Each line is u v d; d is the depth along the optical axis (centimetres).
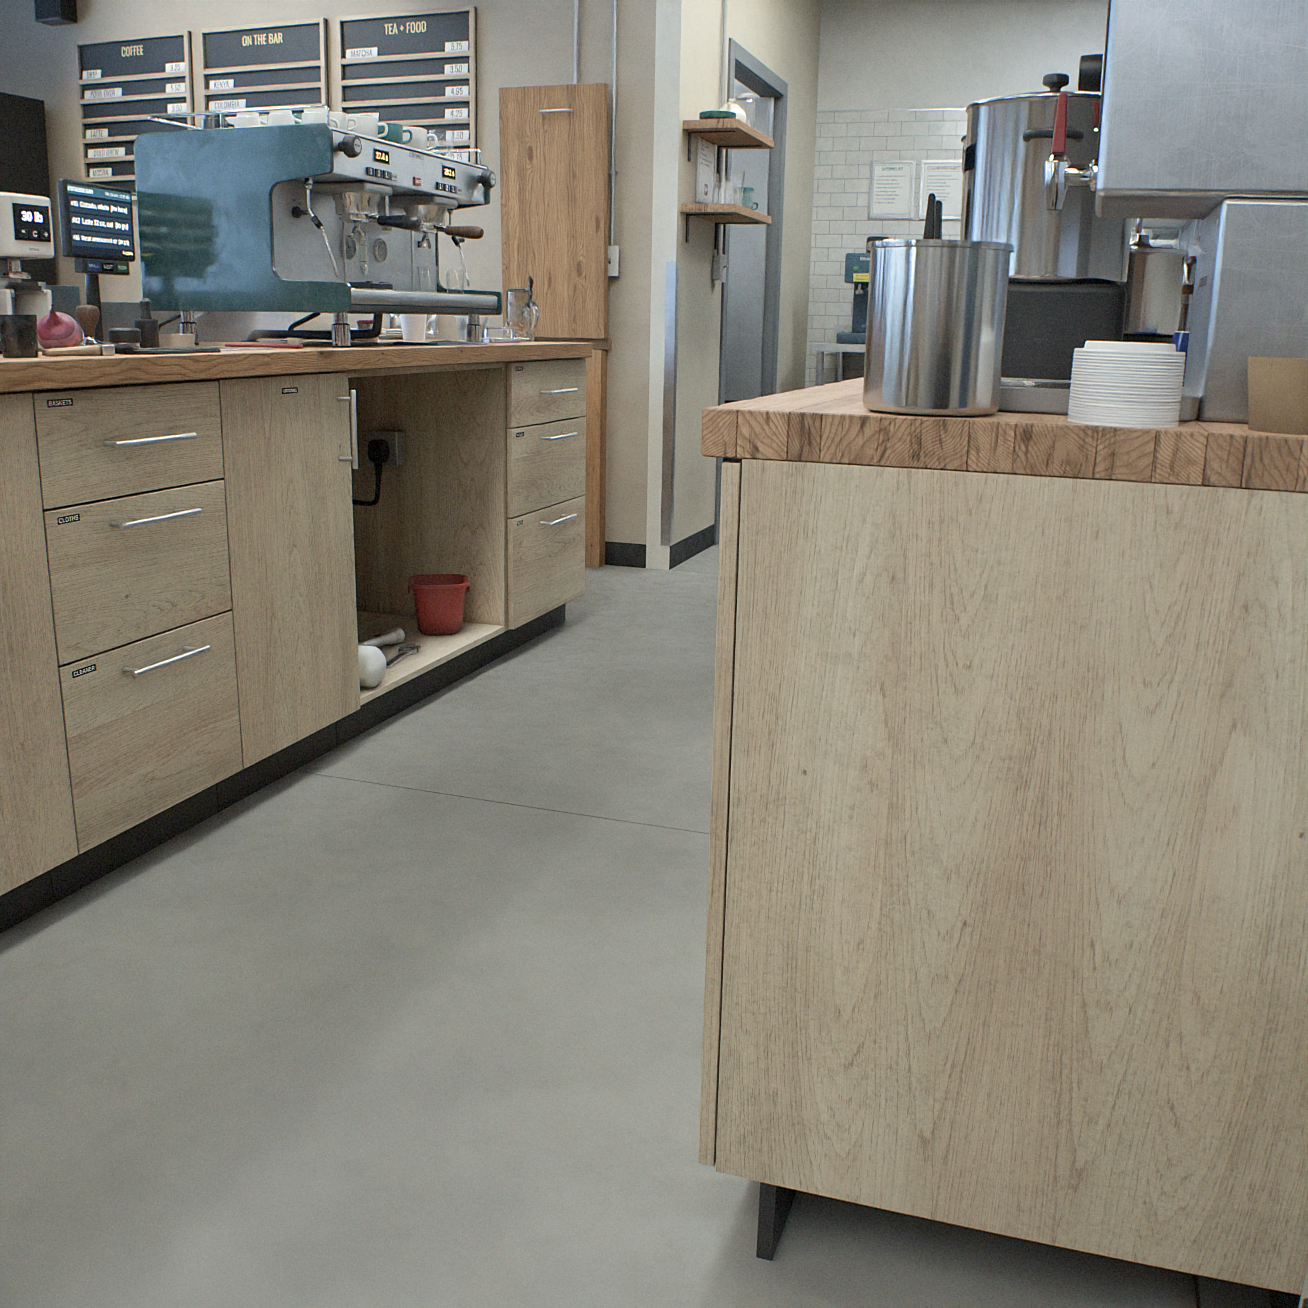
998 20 650.6
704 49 492.3
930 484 110.3
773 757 121.0
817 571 115.4
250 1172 146.9
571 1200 143.9
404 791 269.1
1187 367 132.7
